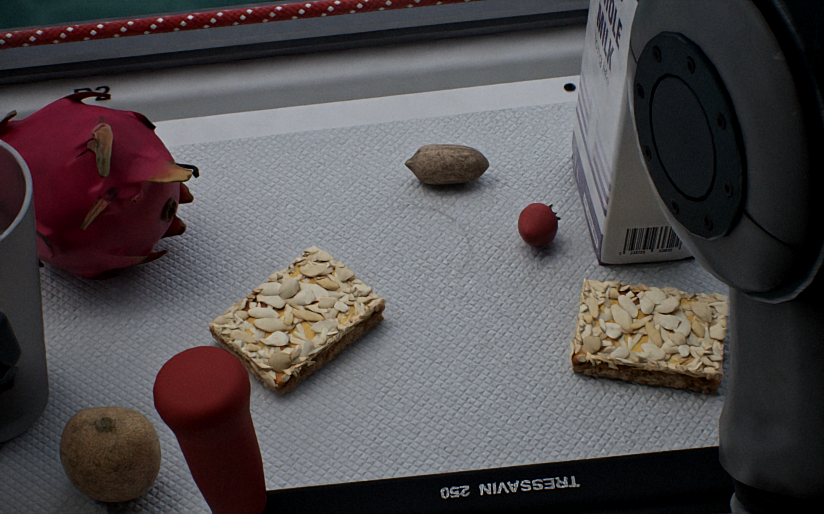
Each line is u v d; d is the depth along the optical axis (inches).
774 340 16.38
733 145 14.46
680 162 15.52
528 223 34.11
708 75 14.55
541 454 31.11
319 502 29.13
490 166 36.51
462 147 35.65
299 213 35.42
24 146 32.14
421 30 40.22
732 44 14.26
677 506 28.54
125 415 29.26
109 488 29.33
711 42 14.51
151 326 33.16
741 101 14.29
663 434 31.47
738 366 17.28
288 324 32.42
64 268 33.09
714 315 32.71
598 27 32.39
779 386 16.51
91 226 32.01
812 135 14.01
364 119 37.59
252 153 36.69
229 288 33.90
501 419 31.67
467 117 37.61
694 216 15.59
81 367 32.41
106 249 32.40
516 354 32.79
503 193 35.93
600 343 32.12
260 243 34.79
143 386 32.10
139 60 39.31
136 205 32.21
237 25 39.35
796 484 16.55
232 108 39.46
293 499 29.23
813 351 15.86
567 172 36.41
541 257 34.63
